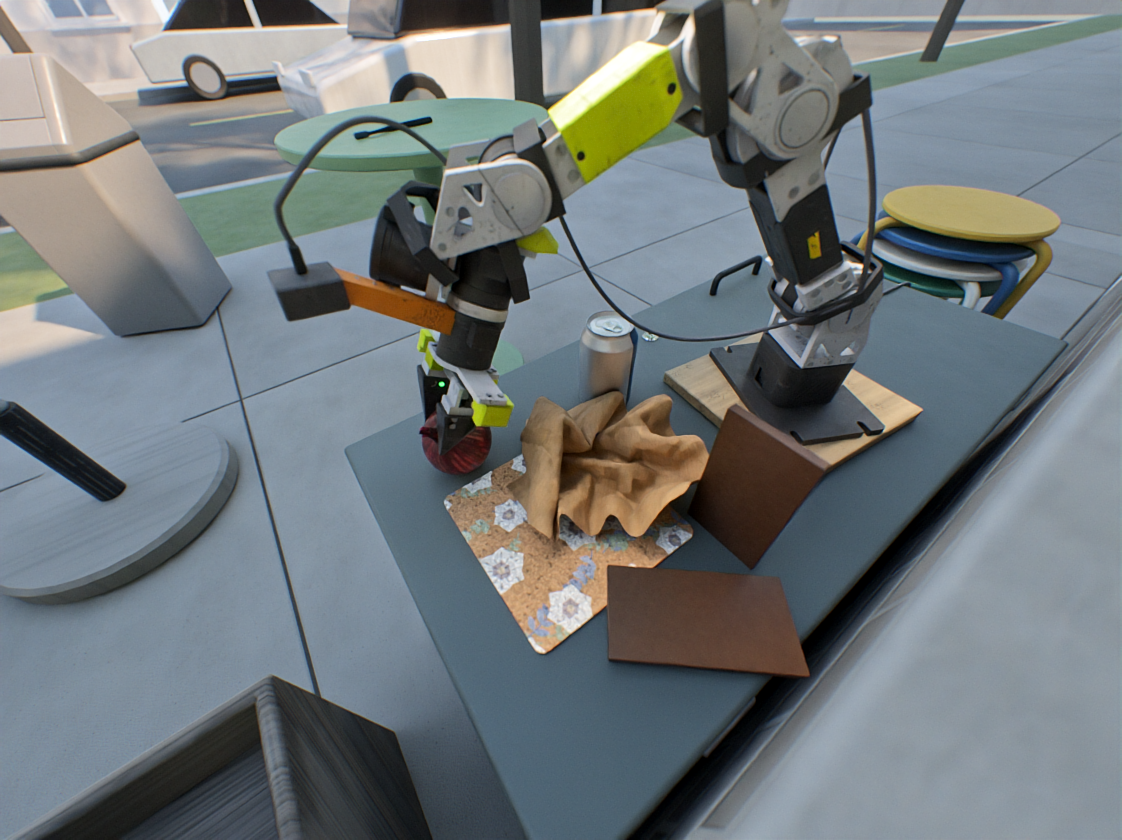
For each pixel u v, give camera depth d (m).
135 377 1.487
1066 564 0.080
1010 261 0.803
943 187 0.952
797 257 0.351
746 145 0.288
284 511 1.060
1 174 1.260
